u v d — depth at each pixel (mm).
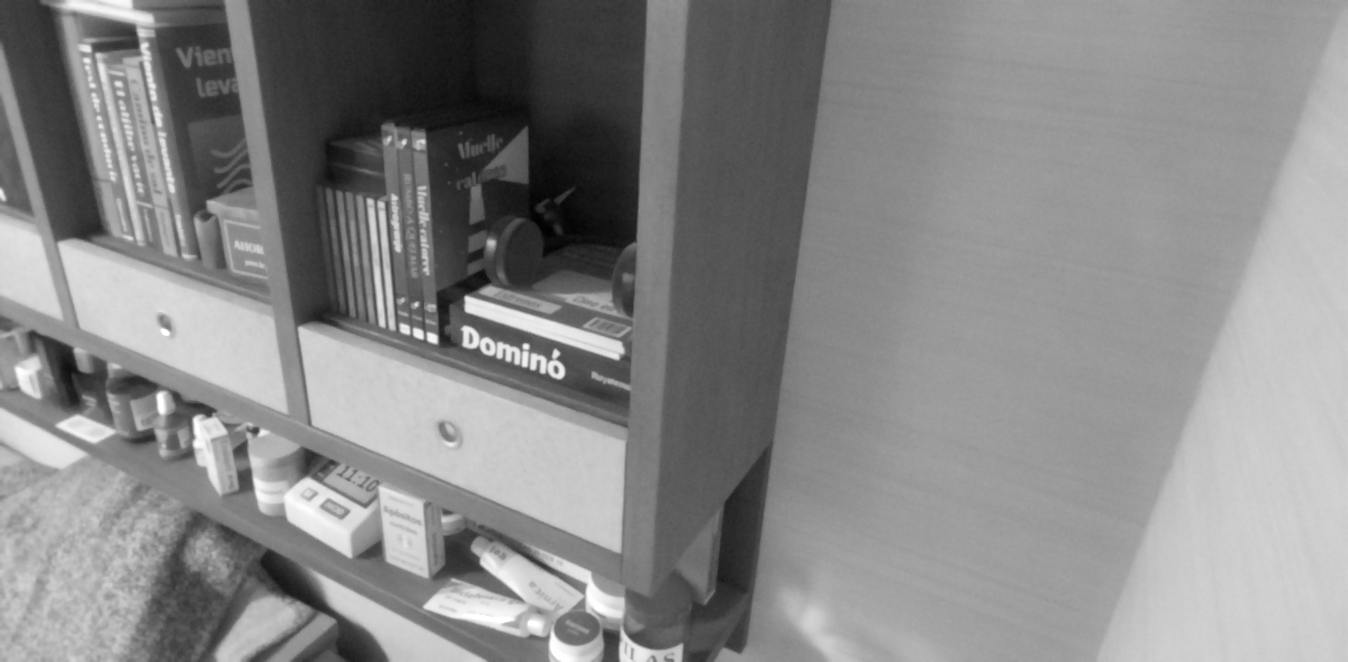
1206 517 524
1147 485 698
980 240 694
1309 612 330
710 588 907
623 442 602
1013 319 703
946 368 747
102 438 1125
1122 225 639
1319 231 452
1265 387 473
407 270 701
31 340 1170
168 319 837
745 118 577
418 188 660
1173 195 616
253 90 658
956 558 809
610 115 815
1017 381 720
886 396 785
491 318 671
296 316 740
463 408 673
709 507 721
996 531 779
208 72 827
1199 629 473
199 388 855
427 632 1305
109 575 1240
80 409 1188
